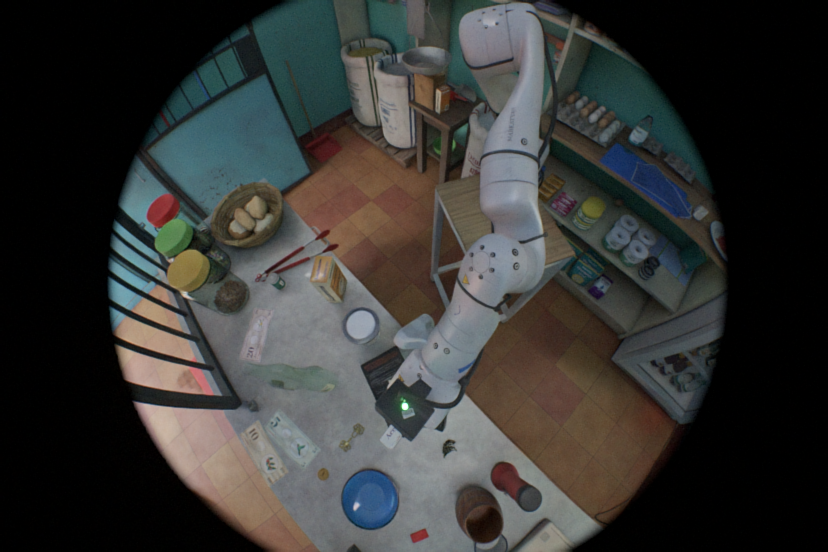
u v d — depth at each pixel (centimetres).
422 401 30.6
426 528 55.5
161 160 131.8
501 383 154.2
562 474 132.6
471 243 92.0
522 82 29.0
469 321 32.8
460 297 33.2
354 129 247.4
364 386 69.3
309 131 231.1
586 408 146.4
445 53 135.6
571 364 157.3
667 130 101.9
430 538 54.5
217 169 162.9
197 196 164.3
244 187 88.9
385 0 161.6
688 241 125.9
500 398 150.8
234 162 168.4
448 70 174.7
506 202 29.7
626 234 125.2
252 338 74.9
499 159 29.8
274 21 146.9
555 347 161.9
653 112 87.0
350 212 207.6
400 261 188.8
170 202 70.9
